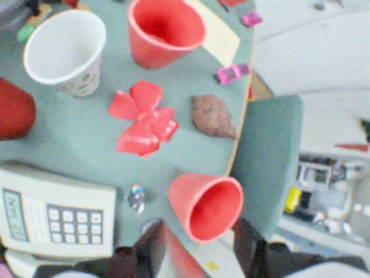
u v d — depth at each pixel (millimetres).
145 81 210
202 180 184
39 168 132
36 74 63
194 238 163
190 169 264
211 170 290
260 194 261
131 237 212
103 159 188
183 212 165
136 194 183
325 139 1335
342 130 1107
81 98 163
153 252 60
